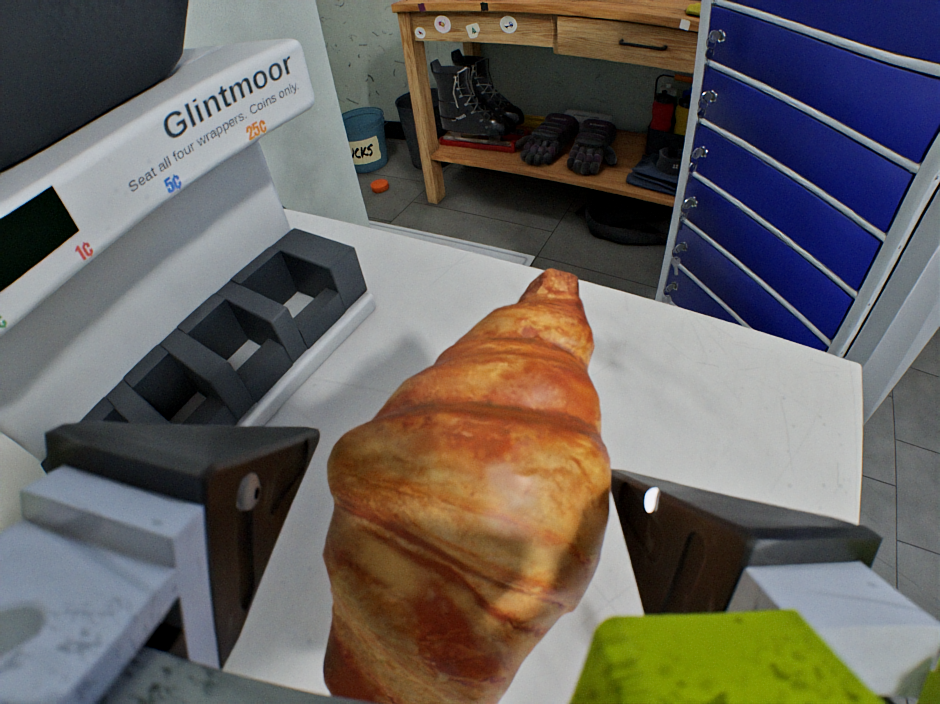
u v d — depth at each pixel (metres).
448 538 0.089
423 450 0.094
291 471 0.095
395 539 0.093
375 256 0.313
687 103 1.524
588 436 0.104
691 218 0.799
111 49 0.130
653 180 1.548
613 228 1.723
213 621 0.058
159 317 0.213
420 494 0.091
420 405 0.108
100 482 0.052
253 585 0.074
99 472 0.053
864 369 0.614
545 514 0.090
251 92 0.162
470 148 1.855
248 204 0.238
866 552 0.059
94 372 0.189
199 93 0.145
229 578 0.063
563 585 0.092
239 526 0.068
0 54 0.106
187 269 0.219
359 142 2.119
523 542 0.088
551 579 0.090
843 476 0.183
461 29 1.427
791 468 0.190
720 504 0.079
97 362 0.189
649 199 1.547
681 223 0.799
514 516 0.089
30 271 0.115
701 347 0.240
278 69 0.167
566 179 1.646
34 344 0.160
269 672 0.153
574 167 1.640
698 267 0.830
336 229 0.338
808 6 0.437
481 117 1.710
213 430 0.082
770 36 0.502
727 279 0.771
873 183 0.460
